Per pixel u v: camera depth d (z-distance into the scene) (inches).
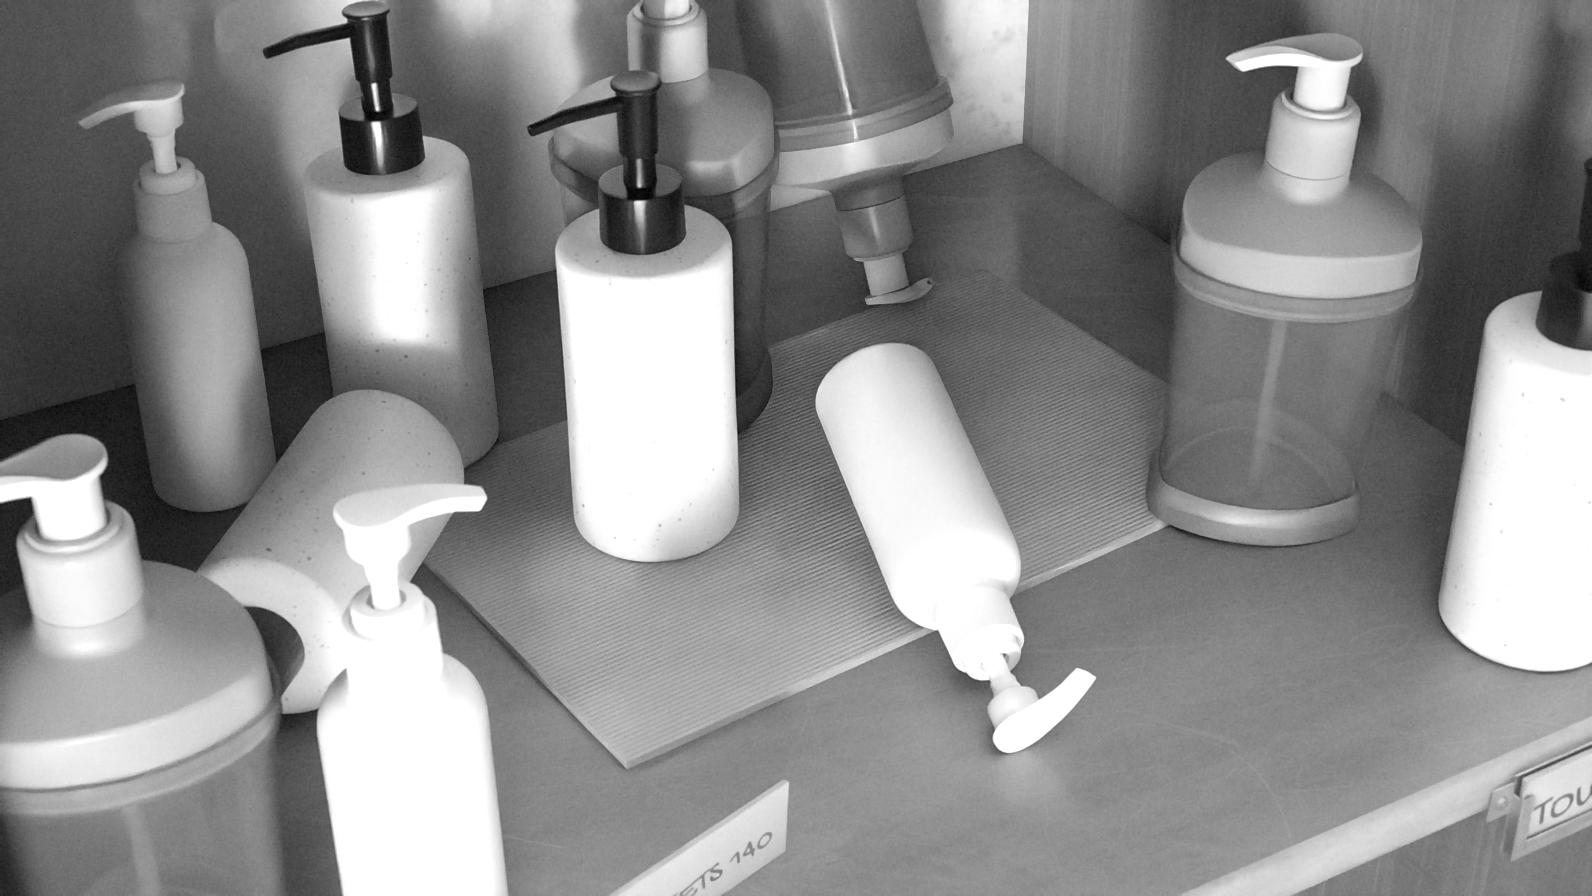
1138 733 34.19
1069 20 46.90
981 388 41.57
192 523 38.68
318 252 37.91
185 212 36.49
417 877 28.52
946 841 32.39
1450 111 38.22
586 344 35.53
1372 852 32.63
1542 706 34.60
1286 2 41.01
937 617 34.83
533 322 43.83
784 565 37.36
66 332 41.19
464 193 37.80
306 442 35.74
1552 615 34.55
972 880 31.76
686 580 37.06
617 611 36.43
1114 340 43.12
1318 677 35.19
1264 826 32.57
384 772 27.64
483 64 42.70
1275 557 37.65
